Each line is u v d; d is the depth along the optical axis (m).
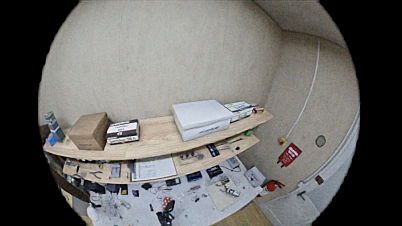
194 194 0.677
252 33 0.447
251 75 0.635
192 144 0.362
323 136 0.296
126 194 0.486
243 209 0.892
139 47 0.297
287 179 0.587
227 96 0.641
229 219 0.759
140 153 0.284
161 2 0.210
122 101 0.376
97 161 0.335
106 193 0.380
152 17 0.243
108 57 0.247
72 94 0.187
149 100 0.440
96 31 0.142
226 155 0.640
